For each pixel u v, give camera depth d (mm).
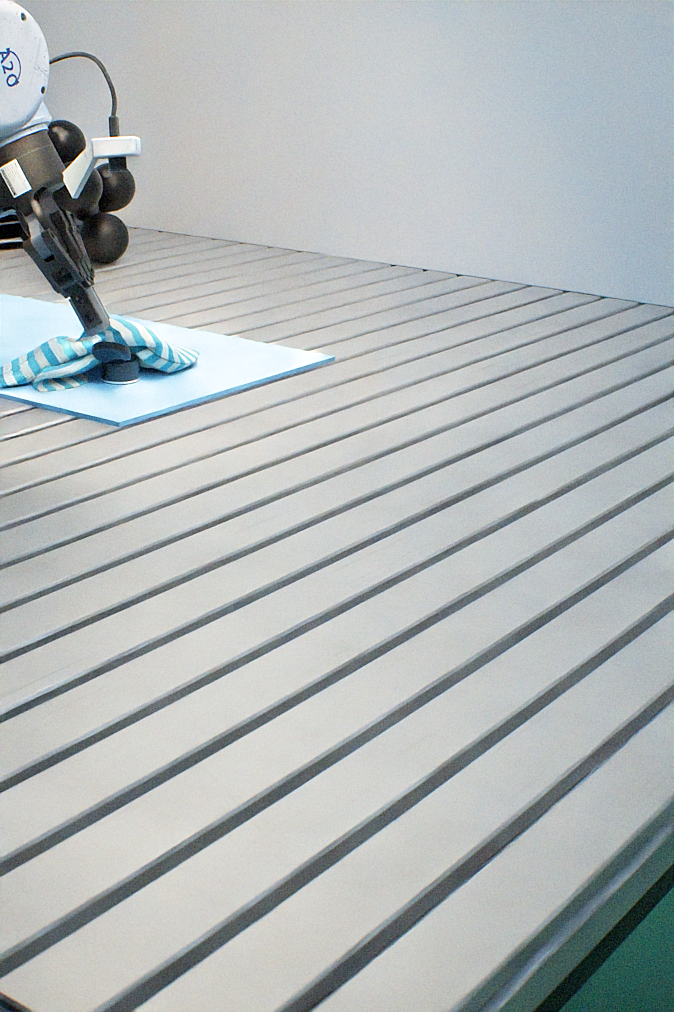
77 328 1499
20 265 1853
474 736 712
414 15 1800
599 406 1283
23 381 1273
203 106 2022
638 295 1720
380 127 1867
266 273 1826
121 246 1847
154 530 967
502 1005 540
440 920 568
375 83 1856
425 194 1853
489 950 550
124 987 523
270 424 1204
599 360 1443
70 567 903
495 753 696
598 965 645
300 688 757
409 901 580
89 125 2151
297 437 1172
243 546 944
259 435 1179
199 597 864
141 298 1667
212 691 750
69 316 1552
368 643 810
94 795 650
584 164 1719
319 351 1446
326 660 788
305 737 707
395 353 1446
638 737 713
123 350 1262
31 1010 508
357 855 610
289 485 1060
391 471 1097
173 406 1235
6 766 671
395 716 740
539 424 1243
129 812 637
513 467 1115
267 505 1019
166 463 1101
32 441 1145
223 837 621
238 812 644
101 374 1302
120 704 733
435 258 1868
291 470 1093
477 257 1832
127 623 826
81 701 735
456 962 542
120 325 1286
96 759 680
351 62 1869
